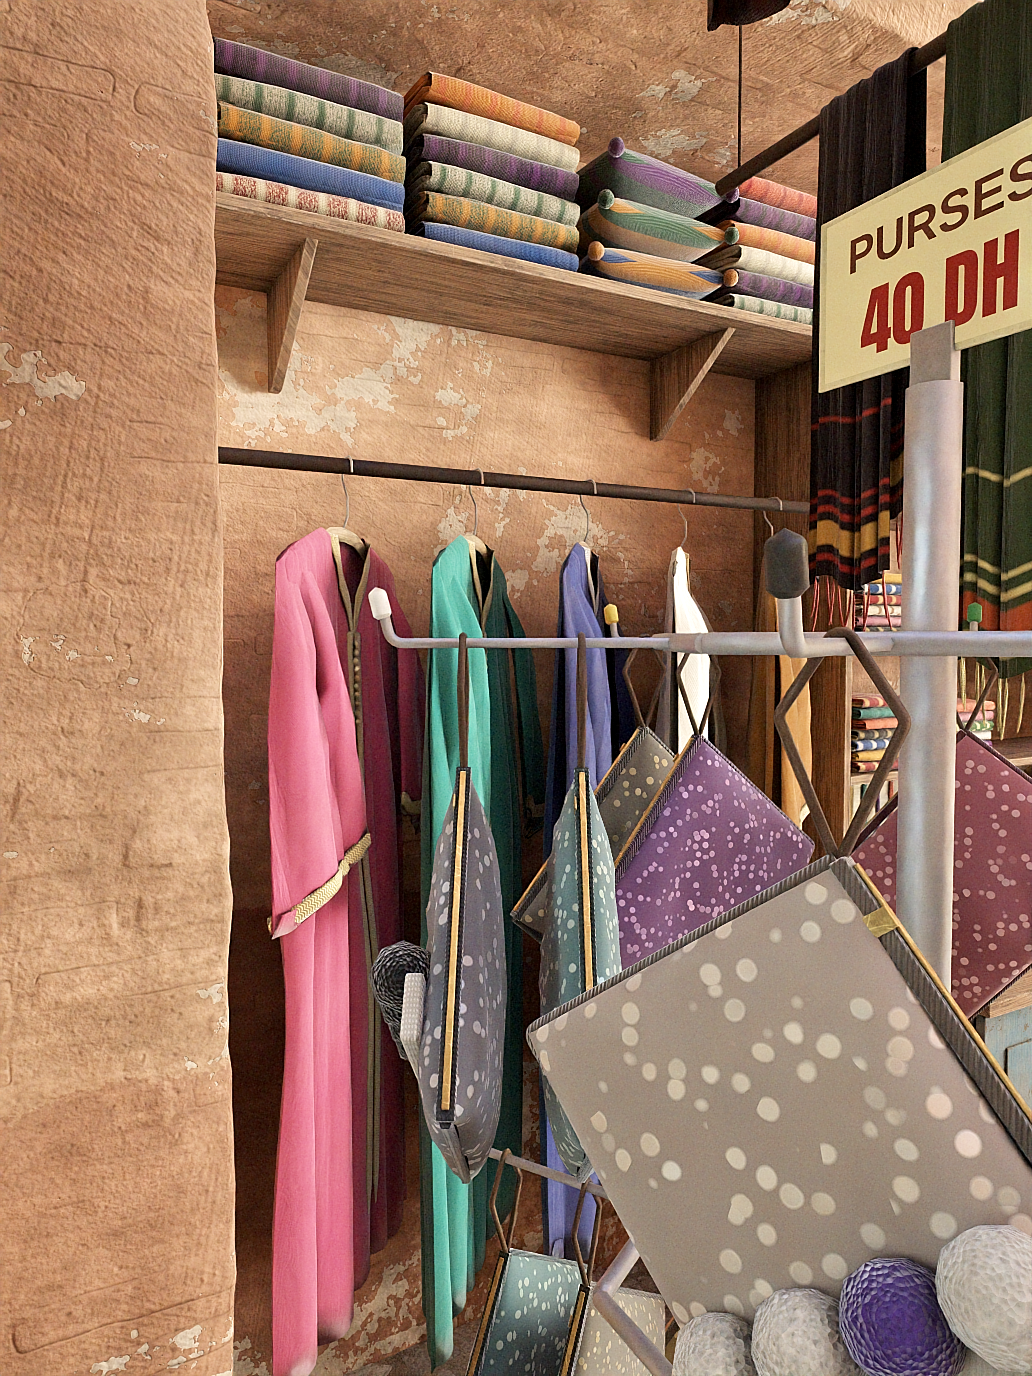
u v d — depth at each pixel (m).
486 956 0.443
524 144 1.550
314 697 1.197
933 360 0.455
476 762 1.298
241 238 1.406
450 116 1.482
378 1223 1.503
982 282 0.433
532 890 0.636
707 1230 0.290
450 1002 0.396
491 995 0.441
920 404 0.451
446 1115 0.370
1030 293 0.413
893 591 2.069
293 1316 1.225
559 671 1.411
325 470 1.379
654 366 2.029
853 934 0.273
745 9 0.889
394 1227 1.556
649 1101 0.300
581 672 0.455
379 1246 1.505
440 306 1.697
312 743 1.173
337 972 1.286
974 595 0.975
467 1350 1.860
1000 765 0.640
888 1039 0.264
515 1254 0.627
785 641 0.225
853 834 0.277
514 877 1.616
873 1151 0.264
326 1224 1.279
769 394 2.155
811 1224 0.272
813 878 0.282
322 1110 1.269
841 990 0.271
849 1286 0.257
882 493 1.064
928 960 0.460
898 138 1.045
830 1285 0.269
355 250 1.451
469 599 1.438
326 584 1.311
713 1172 0.289
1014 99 0.927
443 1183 1.325
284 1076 1.222
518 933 1.628
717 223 1.832
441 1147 0.425
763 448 2.177
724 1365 0.269
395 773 1.568
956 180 0.444
